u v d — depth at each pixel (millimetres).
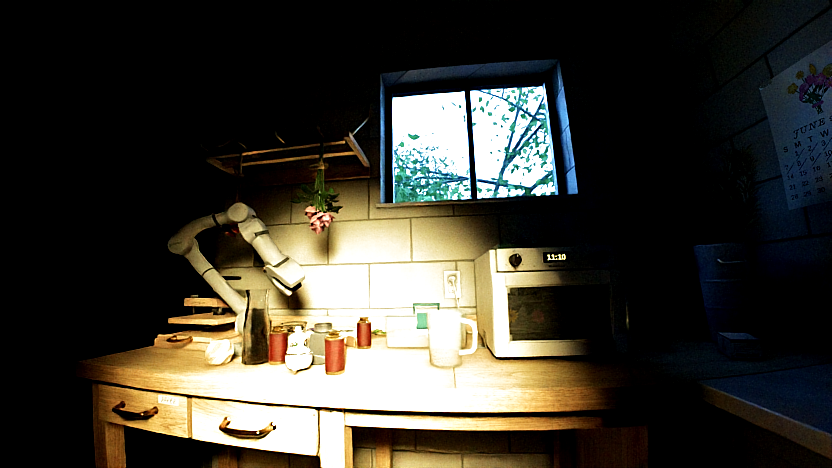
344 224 1281
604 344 688
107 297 1469
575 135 1200
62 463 1336
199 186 1011
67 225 1518
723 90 875
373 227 1262
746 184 678
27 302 1506
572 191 1221
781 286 720
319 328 761
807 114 603
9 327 1439
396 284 1220
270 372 665
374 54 1371
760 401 370
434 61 1326
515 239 1181
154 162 1653
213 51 1478
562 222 1165
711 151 961
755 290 810
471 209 1218
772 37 663
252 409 613
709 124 957
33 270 1526
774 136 711
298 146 1025
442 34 1339
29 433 1396
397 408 553
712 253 749
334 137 1007
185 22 1583
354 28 1406
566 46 1255
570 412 558
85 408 1352
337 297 1245
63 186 1565
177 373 636
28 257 1548
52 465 1298
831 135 550
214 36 1529
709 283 762
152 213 1607
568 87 1230
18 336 1490
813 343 593
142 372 634
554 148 1314
